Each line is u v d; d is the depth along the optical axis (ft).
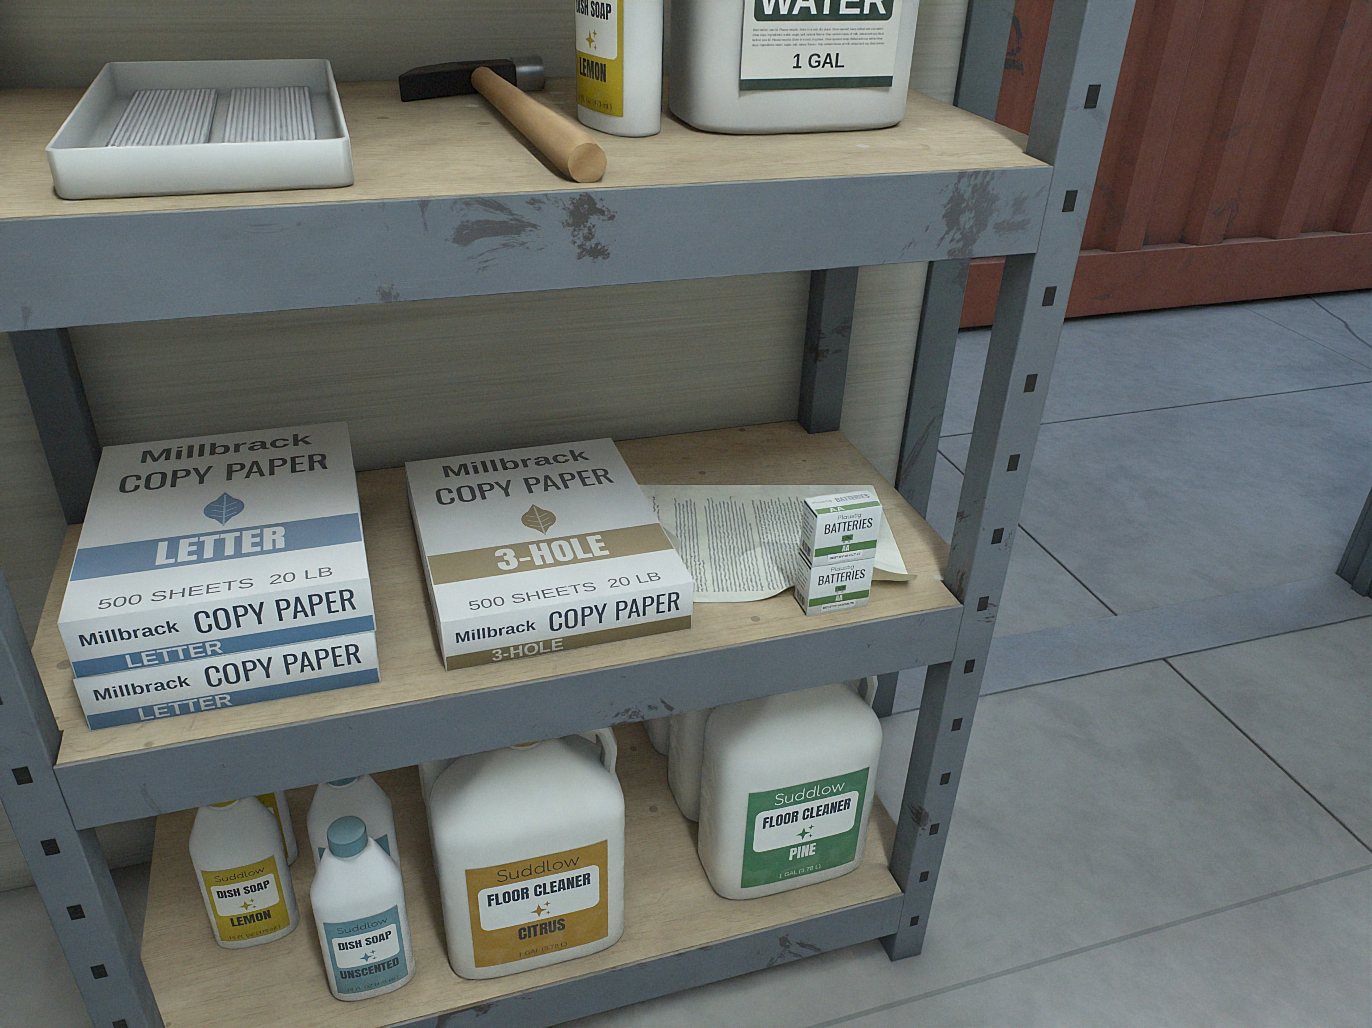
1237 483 7.592
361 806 3.560
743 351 4.139
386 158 2.473
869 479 3.964
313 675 2.840
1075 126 2.593
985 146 2.782
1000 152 2.730
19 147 2.447
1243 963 4.254
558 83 3.323
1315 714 5.530
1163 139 9.432
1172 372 9.229
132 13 2.997
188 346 3.494
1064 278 2.809
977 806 4.914
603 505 3.414
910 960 4.215
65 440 3.395
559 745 3.345
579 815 3.374
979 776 5.076
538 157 2.528
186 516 2.961
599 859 3.492
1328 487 7.587
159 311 2.164
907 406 4.500
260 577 2.729
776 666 3.198
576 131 2.359
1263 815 4.926
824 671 3.271
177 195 2.167
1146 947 4.302
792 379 4.271
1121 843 4.756
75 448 3.417
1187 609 6.256
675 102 2.879
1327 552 6.858
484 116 2.887
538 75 3.147
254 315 3.509
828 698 3.649
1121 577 6.538
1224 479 7.636
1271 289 10.678
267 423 3.704
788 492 3.860
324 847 3.593
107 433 3.555
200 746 2.716
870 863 4.116
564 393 3.994
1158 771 5.143
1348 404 8.791
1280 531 7.058
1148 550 6.807
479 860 3.332
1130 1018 4.034
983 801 4.941
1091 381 9.011
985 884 4.541
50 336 3.229
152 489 3.076
